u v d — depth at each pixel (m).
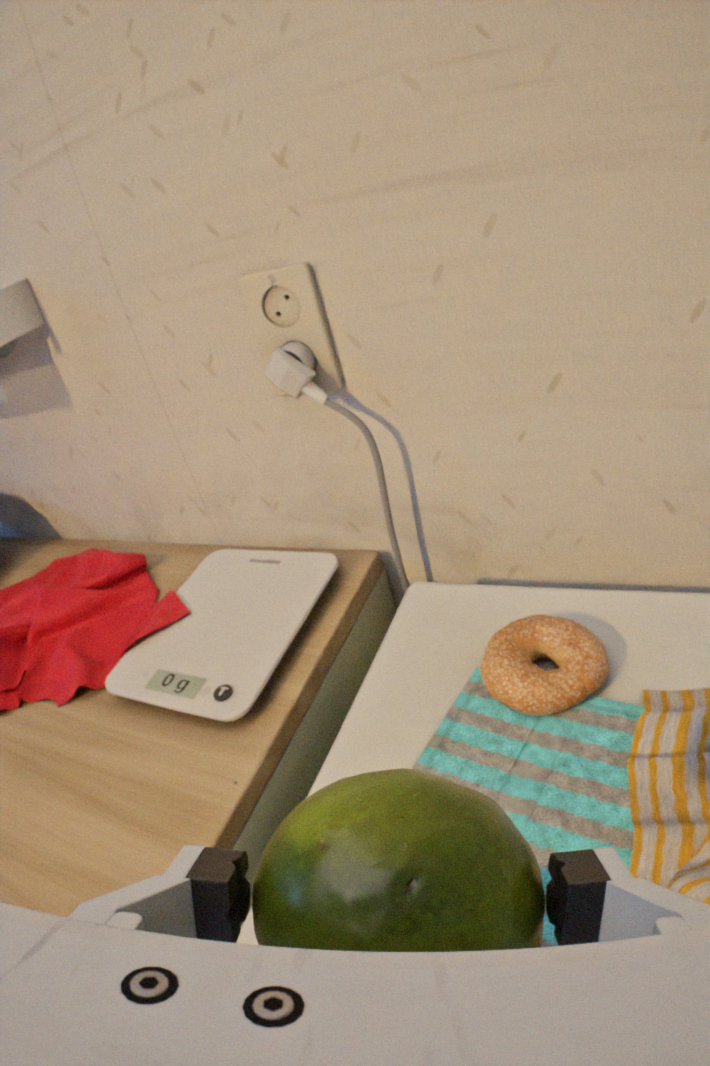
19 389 0.725
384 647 0.489
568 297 0.432
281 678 0.522
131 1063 0.054
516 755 0.369
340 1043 0.061
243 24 0.379
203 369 0.600
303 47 0.379
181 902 0.111
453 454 0.556
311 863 0.113
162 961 0.075
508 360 0.482
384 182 0.428
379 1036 0.062
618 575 0.566
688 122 0.323
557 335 0.454
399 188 0.427
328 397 0.568
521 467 0.537
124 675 0.546
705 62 0.294
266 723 0.482
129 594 0.672
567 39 0.319
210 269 0.527
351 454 0.598
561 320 0.445
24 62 0.444
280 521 0.690
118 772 0.470
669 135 0.334
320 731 0.536
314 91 0.399
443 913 0.105
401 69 0.370
